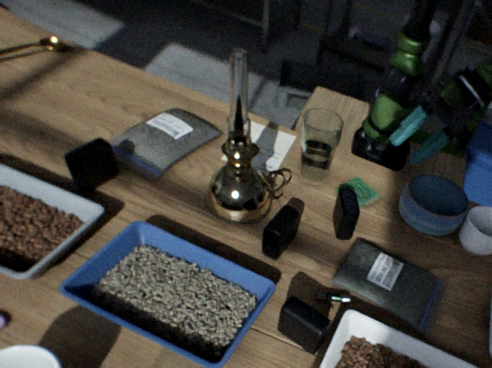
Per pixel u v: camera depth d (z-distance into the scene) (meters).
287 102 2.647
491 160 2.114
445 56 3.743
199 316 0.520
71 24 2.700
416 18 0.839
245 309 0.542
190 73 2.634
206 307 0.529
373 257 0.627
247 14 2.934
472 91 0.615
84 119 0.739
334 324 0.570
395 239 0.710
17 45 0.835
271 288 0.545
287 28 3.403
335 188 0.765
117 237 0.546
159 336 0.492
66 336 0.483
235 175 0.619
